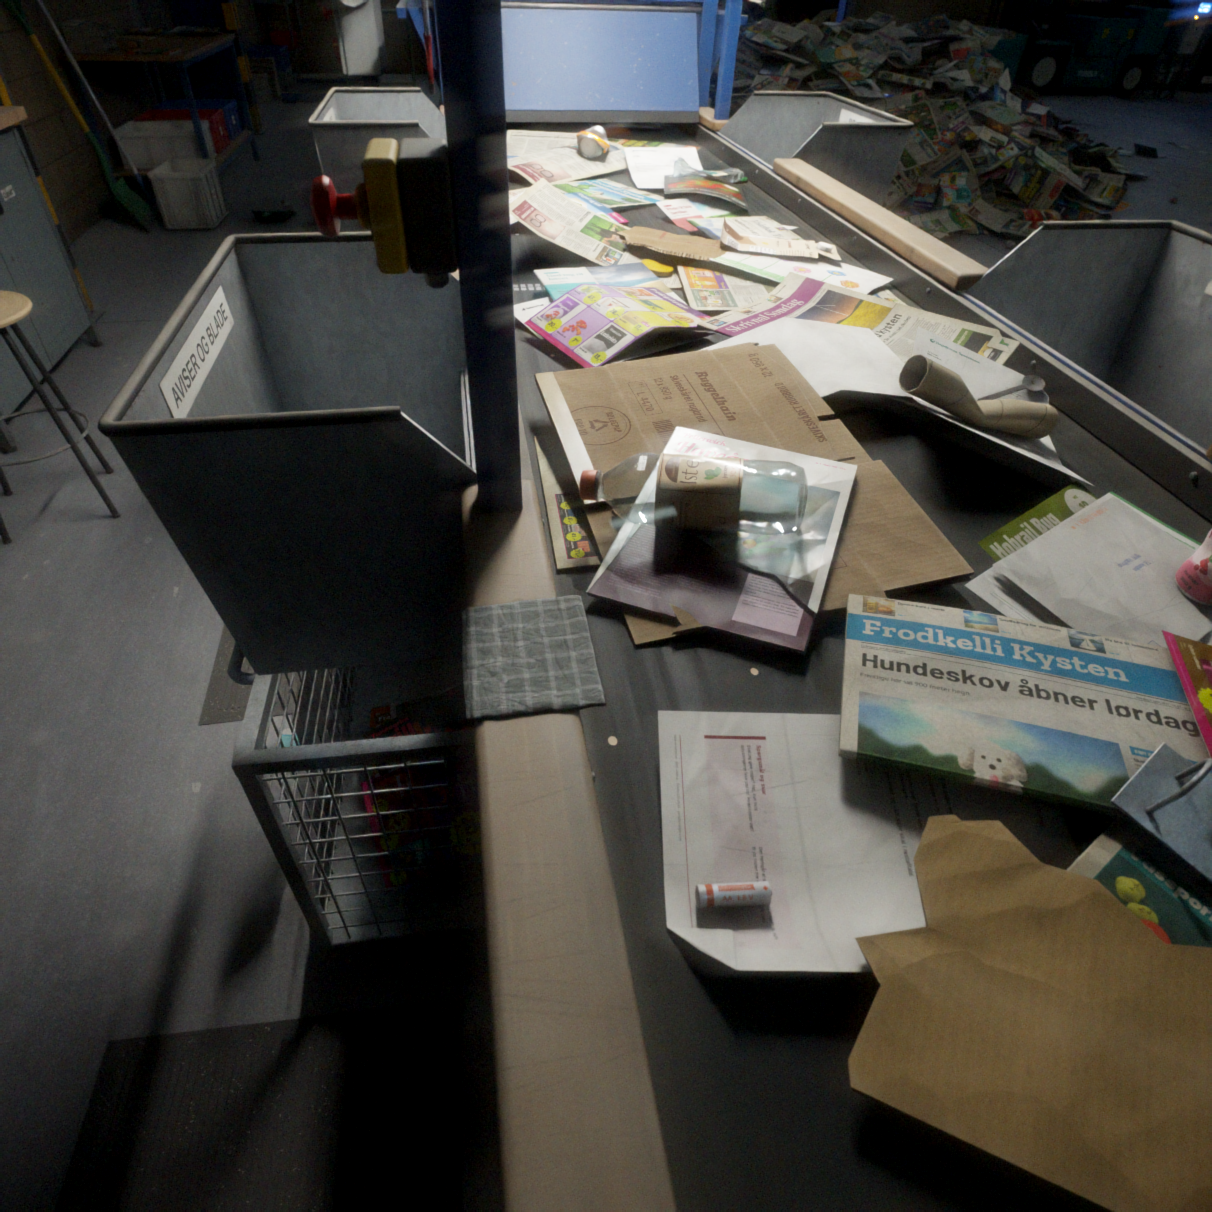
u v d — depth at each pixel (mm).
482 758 489
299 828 1120
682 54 2450
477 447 652
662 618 710
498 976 385
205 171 4600
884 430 1022
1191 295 1248
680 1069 430
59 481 2503
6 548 2224
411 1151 1132
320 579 810
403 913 1267
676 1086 424
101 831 1531
